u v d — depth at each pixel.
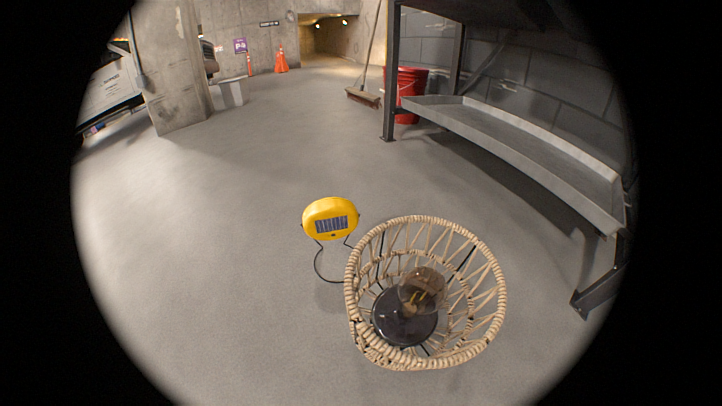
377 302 0.288
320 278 0.425
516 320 0.293
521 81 0.675
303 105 1.701
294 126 1.235
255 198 0.655
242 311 0.340
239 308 0.345
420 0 0.515
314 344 0.301
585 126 0.458
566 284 0.322
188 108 1.472
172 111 1.393
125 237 0.443
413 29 1.175
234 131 1.249
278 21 6.445
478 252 0.461
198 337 0.269
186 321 0.290
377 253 0.482
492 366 0.229
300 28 13.716
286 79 3.924
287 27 6.775
